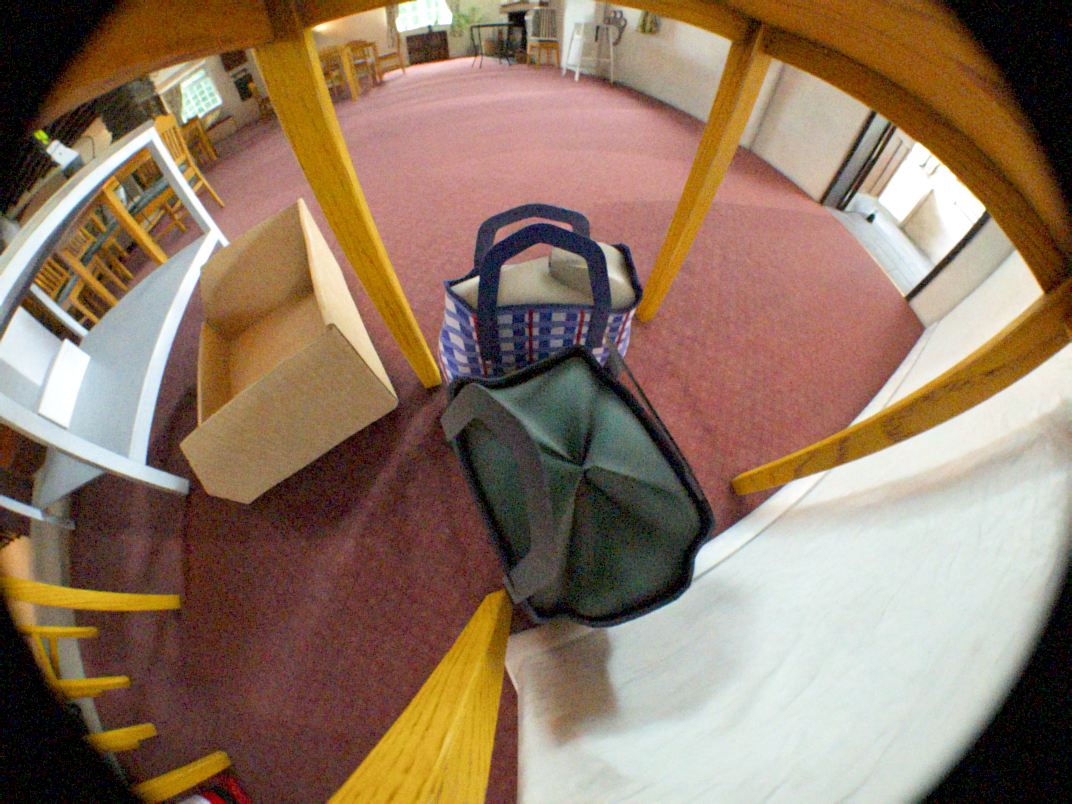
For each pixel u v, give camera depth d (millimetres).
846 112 849
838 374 746
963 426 167
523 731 195
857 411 683
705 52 1492
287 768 230
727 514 569
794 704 91
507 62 3403
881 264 1178
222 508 526
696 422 668
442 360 494
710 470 616
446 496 588
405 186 1144
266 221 591
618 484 219
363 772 56
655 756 111
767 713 99
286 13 81
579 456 256
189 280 634
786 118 1292
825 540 272
